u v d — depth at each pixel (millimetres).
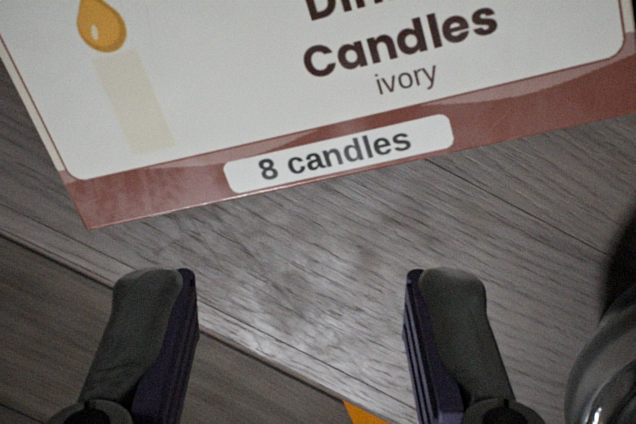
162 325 141
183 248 345
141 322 141
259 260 343
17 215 348
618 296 328
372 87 276
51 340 1104
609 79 265
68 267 1049
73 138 299
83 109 293
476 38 264
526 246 324
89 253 352
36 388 1144
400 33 266
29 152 334
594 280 327
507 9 259
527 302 335
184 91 285
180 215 338
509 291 334
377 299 344
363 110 280
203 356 1084
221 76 281
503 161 309
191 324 152
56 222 347
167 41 278
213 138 292
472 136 279
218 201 303
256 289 349
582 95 268
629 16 256
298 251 338
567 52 263
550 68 265
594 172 307
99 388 129
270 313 354
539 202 315
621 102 267
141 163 300
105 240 348
